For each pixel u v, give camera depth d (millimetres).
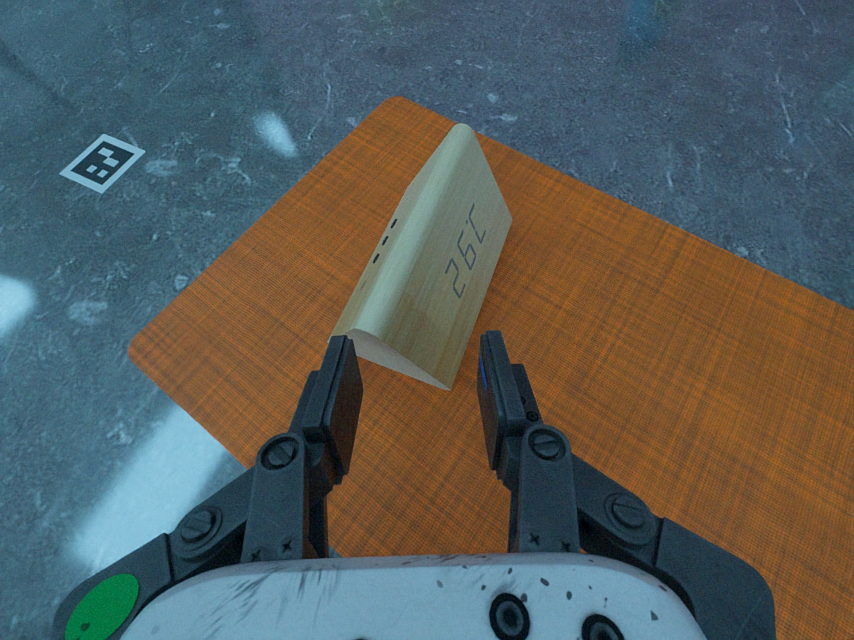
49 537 167
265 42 309
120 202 245
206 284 216
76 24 328
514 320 201
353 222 231
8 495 175
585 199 232
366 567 61
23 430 187
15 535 168
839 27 294
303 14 324
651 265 212
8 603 158
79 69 303
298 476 81
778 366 187
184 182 250
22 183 254
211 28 320
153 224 237
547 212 229
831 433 173
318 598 56
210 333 204
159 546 76
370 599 56
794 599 149
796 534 158
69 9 338
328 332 202
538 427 90
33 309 215
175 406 189
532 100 272
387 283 136
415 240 144
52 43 318
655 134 254
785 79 272
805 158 242
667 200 232
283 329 203
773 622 63
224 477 175
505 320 201
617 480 168
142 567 73
